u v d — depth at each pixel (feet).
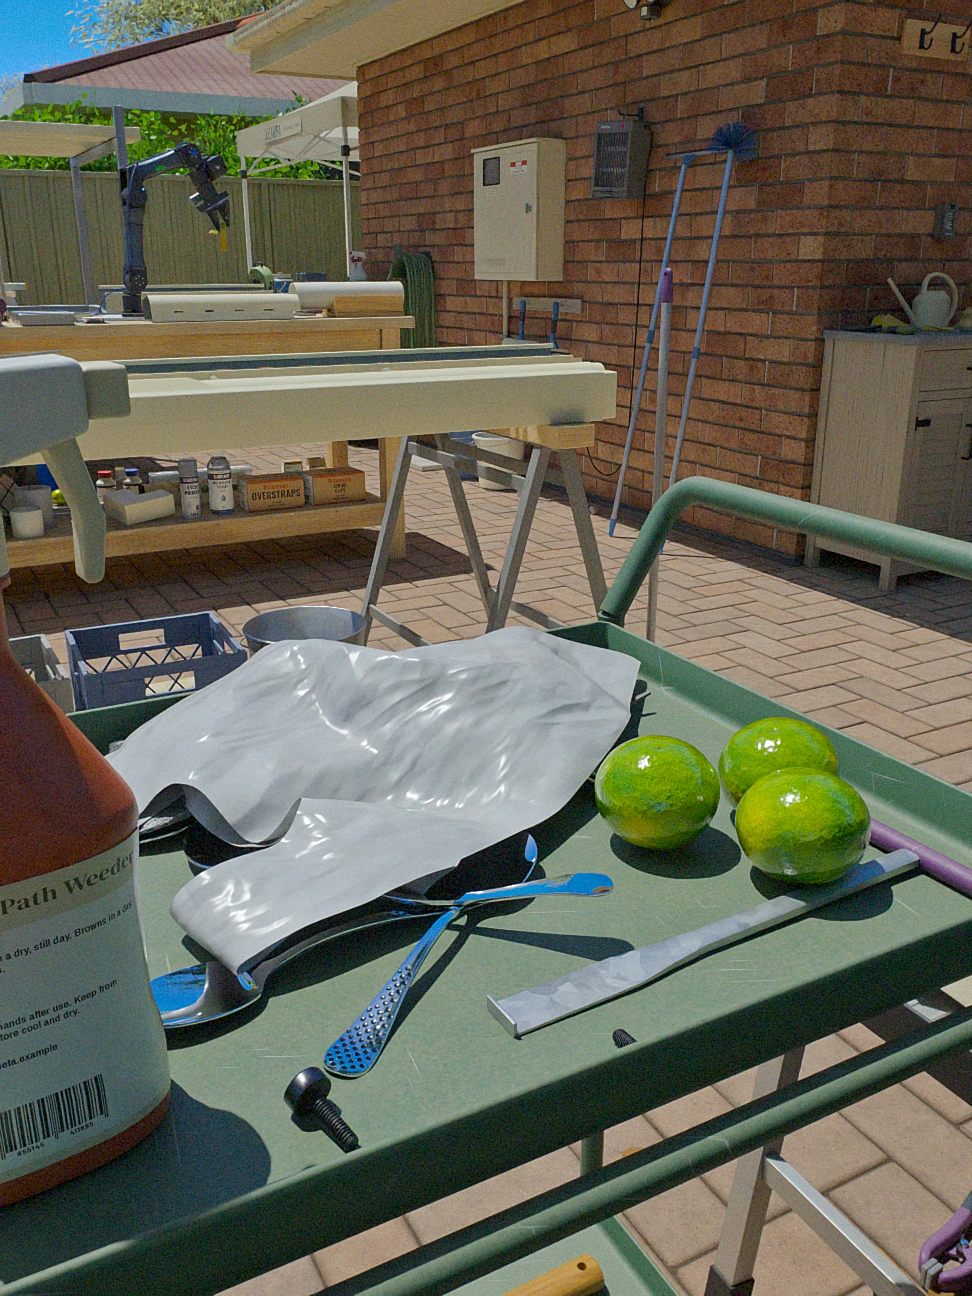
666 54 14.039
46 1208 1.217
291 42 20.640
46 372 1.058
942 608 11.847
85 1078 1.221
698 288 14.187
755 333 13.452
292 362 8.668
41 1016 1.175
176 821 1.988
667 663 2.660
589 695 2.263
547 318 17.489
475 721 2.114
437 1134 1.198
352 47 20.521
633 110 14.788
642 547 2.903
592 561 7.986
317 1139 1.312
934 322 12.813
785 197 12.644
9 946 1.134
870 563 13.603
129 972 1.242
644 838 1.881
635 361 15.601
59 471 1.106
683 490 2.856
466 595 12.305
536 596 12.269
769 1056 1.439
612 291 15.815
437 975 1.614
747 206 13.198
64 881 1.146
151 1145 1.303
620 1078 1.313
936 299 12.739
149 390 6.816
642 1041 1.322
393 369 8.691
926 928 1.725
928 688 9.598
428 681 2.156
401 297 13.011
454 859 1.775
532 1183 4.439
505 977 1.609
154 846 1.973
